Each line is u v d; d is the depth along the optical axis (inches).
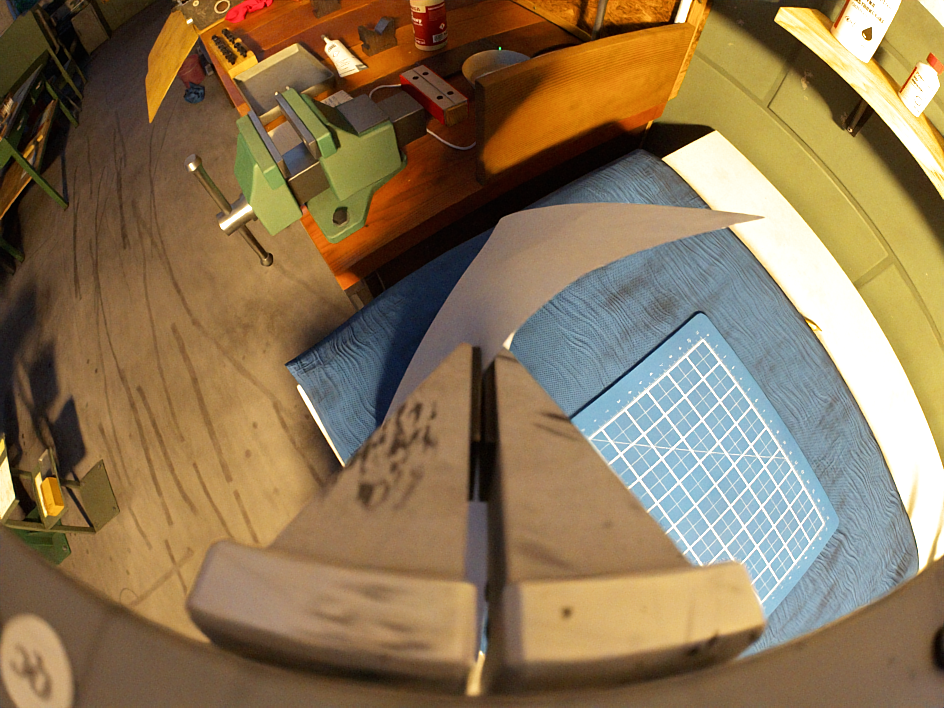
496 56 23.77
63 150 77.63
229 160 67.35
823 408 13.02
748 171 21.27
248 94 24.84
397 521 2.00
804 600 10.69
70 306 58.64
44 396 52.63
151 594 43.29
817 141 16.66
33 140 56.62
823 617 10.29
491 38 26.21
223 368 54.49
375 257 20.68
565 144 22.17
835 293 18.71
